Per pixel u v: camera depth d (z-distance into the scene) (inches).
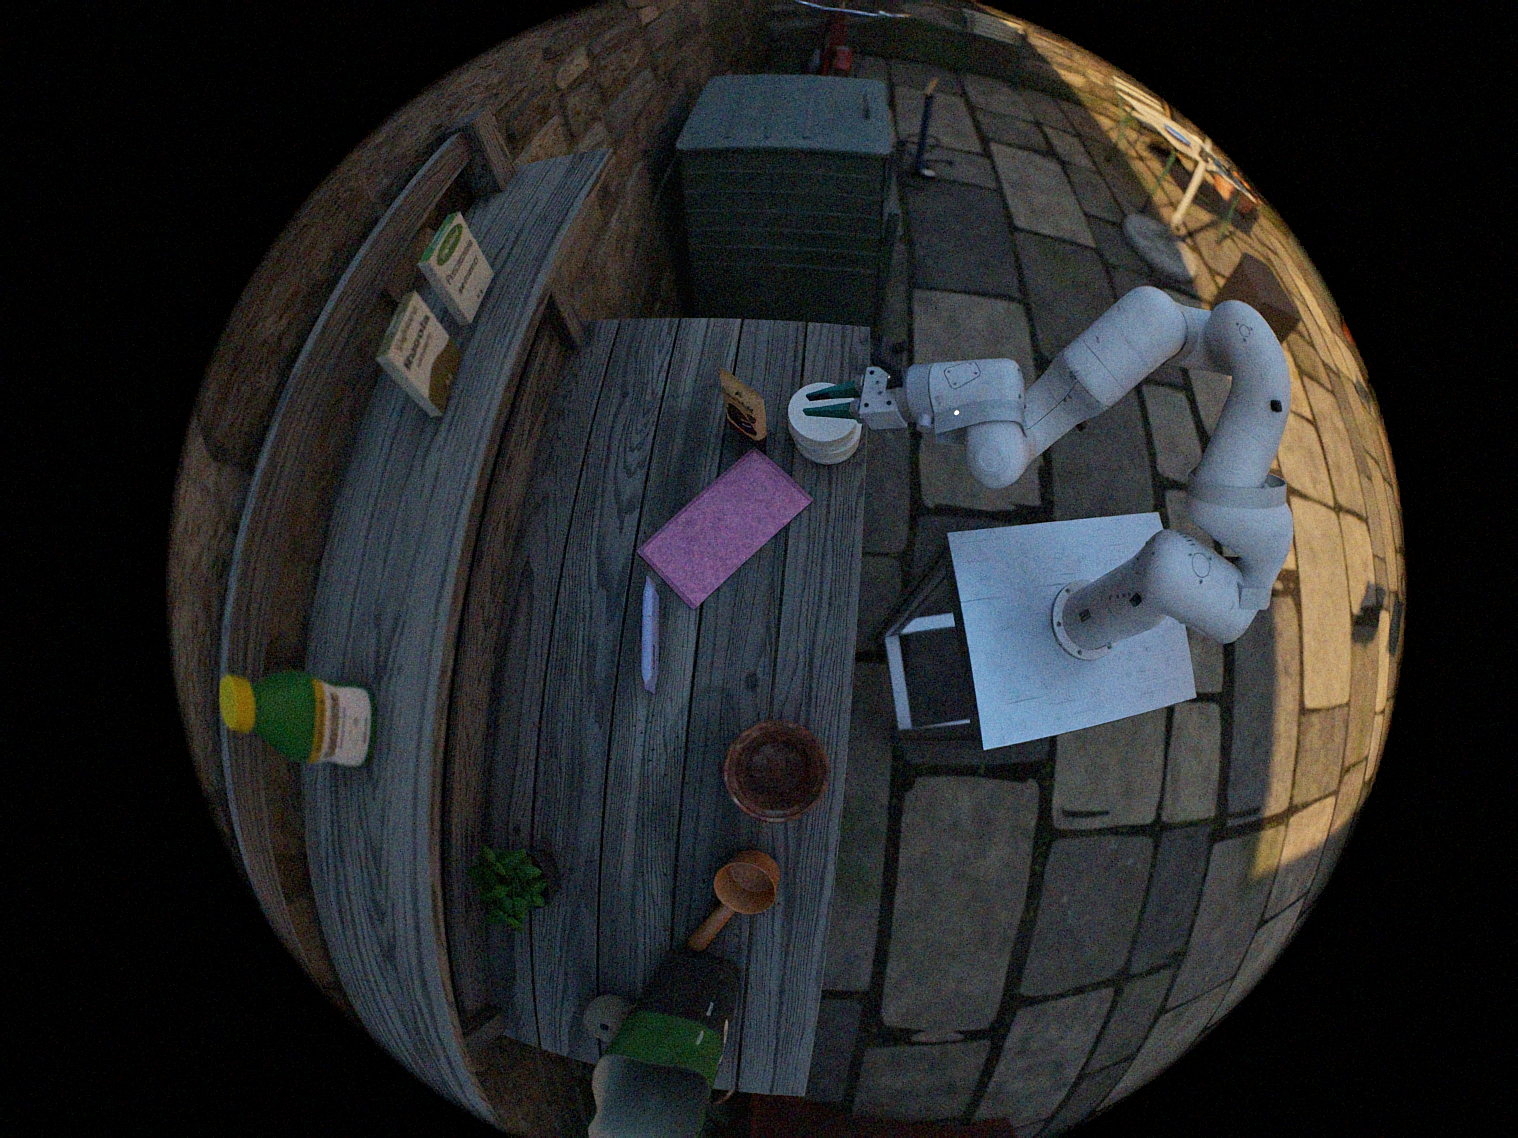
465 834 29.27
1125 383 21.85
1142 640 33.15
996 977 57.03
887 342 25.21
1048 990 55.97
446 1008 14.28
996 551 34.67
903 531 70.43
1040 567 34.39
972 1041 54.59
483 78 17.44
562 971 29.03
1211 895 57.21
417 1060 12.92
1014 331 77.62
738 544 35.05
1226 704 64.09
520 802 31.73
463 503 18.81
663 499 36.05
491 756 32.39
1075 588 33.64
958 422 26.00
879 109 49.58
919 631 62.20
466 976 26.07
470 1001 25.56
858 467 36.33
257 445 13.91
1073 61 79.49
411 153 16.33
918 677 66.29
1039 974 56.72
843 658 33.58
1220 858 58.61
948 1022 55.65
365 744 16.10
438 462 19.25
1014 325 77.90
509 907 24.90
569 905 30.19
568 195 22.73
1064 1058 52.17
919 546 69.94
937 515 70.88
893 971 57.92
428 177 17.26
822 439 33.53
